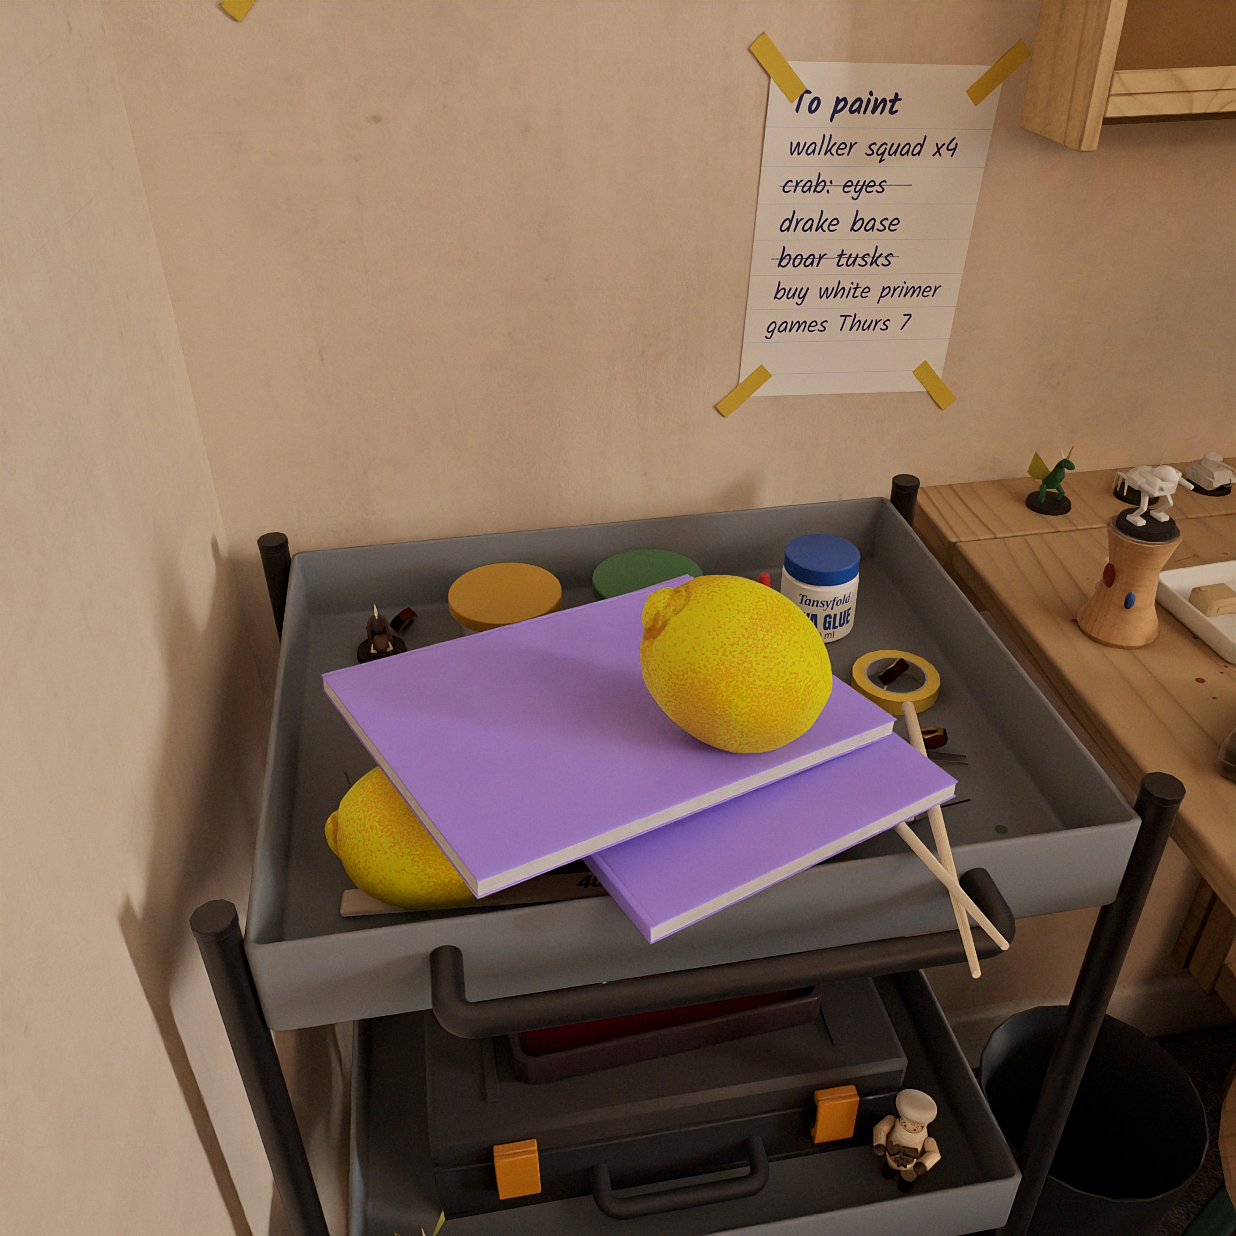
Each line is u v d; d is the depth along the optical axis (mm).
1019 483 852
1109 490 841
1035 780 611
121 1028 455
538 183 682
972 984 1211
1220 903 1151
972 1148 748
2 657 377
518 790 491
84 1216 396
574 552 762
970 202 735
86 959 425
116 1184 431
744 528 775
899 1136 708
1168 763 590
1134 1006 1262
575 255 710
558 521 812
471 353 733
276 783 562
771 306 750
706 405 782
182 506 655
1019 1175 686
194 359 704
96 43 576
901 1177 732
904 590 762
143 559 561
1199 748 600
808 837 500
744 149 692
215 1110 586
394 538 796
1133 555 646
